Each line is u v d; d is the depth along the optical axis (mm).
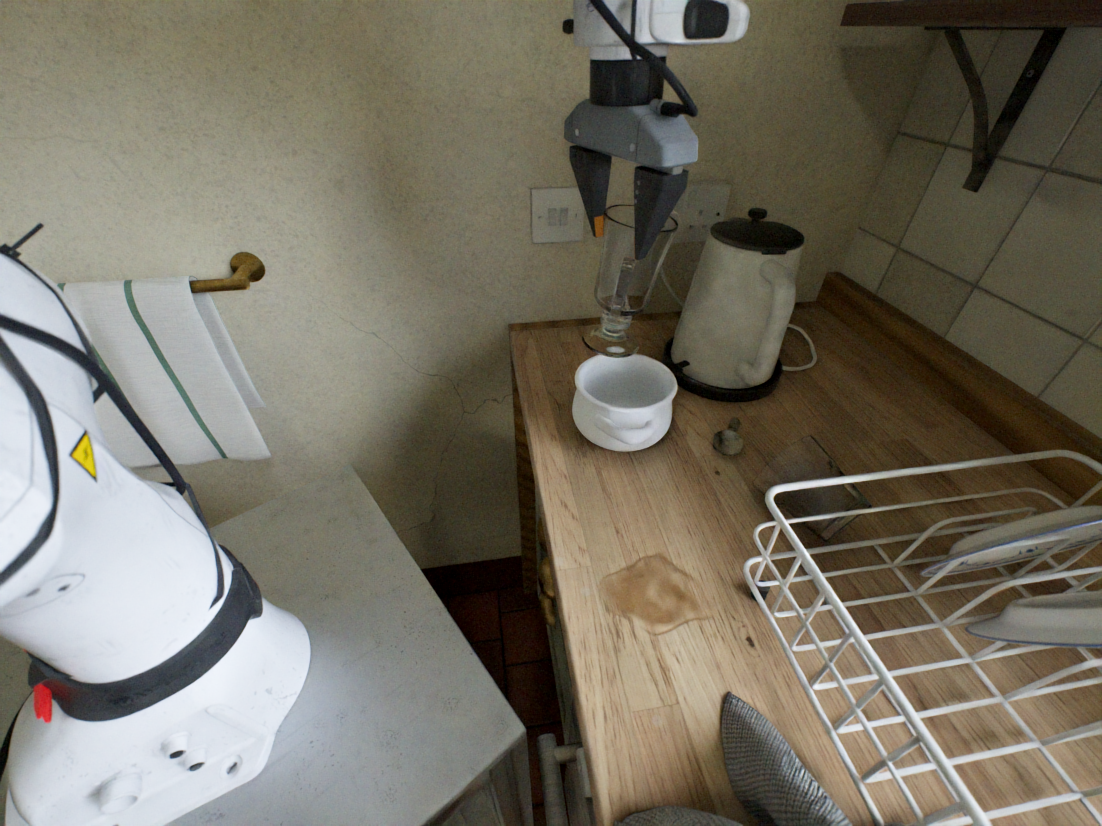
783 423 656
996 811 315
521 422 997
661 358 784
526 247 792
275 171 668
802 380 736
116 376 729
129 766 344
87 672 300
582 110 423
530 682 1241
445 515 1192
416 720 417
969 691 393
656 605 450
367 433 989
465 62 623
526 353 795
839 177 799
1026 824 327
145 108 603
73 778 326
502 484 1152
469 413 997
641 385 656
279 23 572
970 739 366
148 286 665
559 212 757
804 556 350
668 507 542
